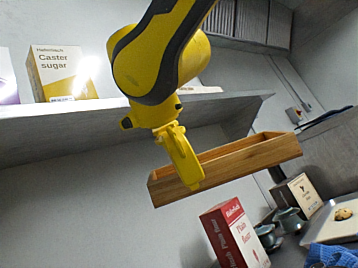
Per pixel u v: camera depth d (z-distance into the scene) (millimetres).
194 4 277
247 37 2145
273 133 588
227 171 501
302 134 1289
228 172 500
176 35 293
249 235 796
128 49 320
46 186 718
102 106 605
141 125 466
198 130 1258
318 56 2729
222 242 758
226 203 807
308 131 1270
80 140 725
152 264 772
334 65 2630
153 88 320
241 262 721
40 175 724
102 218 760
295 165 1315
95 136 748
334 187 1198
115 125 735
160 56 306
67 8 1184
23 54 910
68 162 792
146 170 947
